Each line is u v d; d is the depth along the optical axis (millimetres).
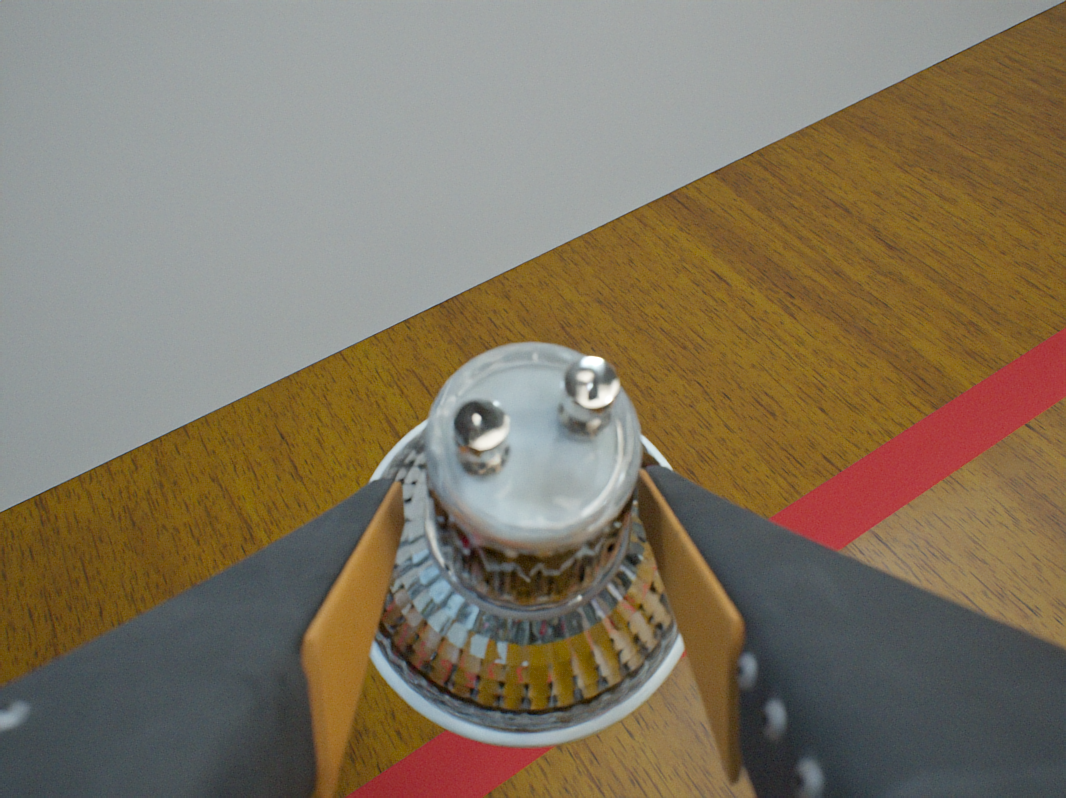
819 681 58
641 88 507
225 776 53
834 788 50
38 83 330
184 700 58
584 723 131
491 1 414
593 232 567
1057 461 424
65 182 360
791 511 417
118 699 58
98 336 417
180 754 52
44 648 402
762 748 64
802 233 550
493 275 544
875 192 570
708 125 563
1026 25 689
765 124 596
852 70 610
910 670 57
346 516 101
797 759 56
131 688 60
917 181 574
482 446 83
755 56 544
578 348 500
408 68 413
